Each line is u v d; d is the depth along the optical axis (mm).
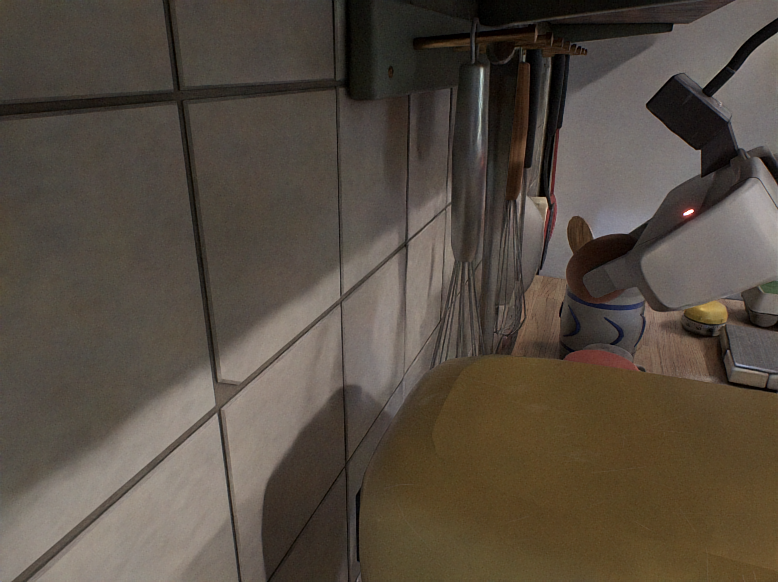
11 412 134
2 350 130
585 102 1213
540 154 1253
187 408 197
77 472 155
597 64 1180
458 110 318
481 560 162
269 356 246
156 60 162
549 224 876
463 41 307
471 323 383
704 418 205
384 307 383
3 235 127
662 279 296
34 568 149
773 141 1123
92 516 165
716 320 1014
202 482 212
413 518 173
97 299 154
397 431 205
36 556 146
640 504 165
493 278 424
